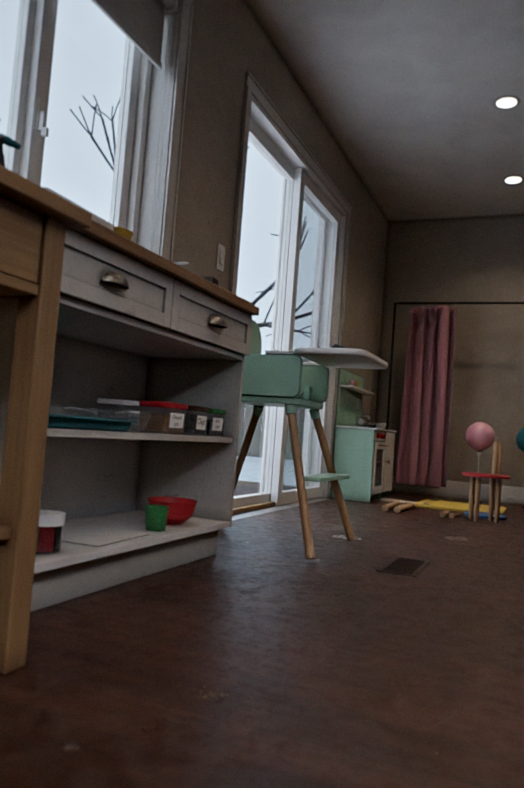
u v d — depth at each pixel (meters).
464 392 5.788
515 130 4.238
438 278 5.953
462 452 5.753
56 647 1.259
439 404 5.507
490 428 5.195
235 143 3.129
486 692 1.194
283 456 3.987
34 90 2.059
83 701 1.027
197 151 2.798
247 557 2.302
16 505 1.128
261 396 2.504
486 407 5.709
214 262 2.989
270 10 3.220
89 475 2.179
